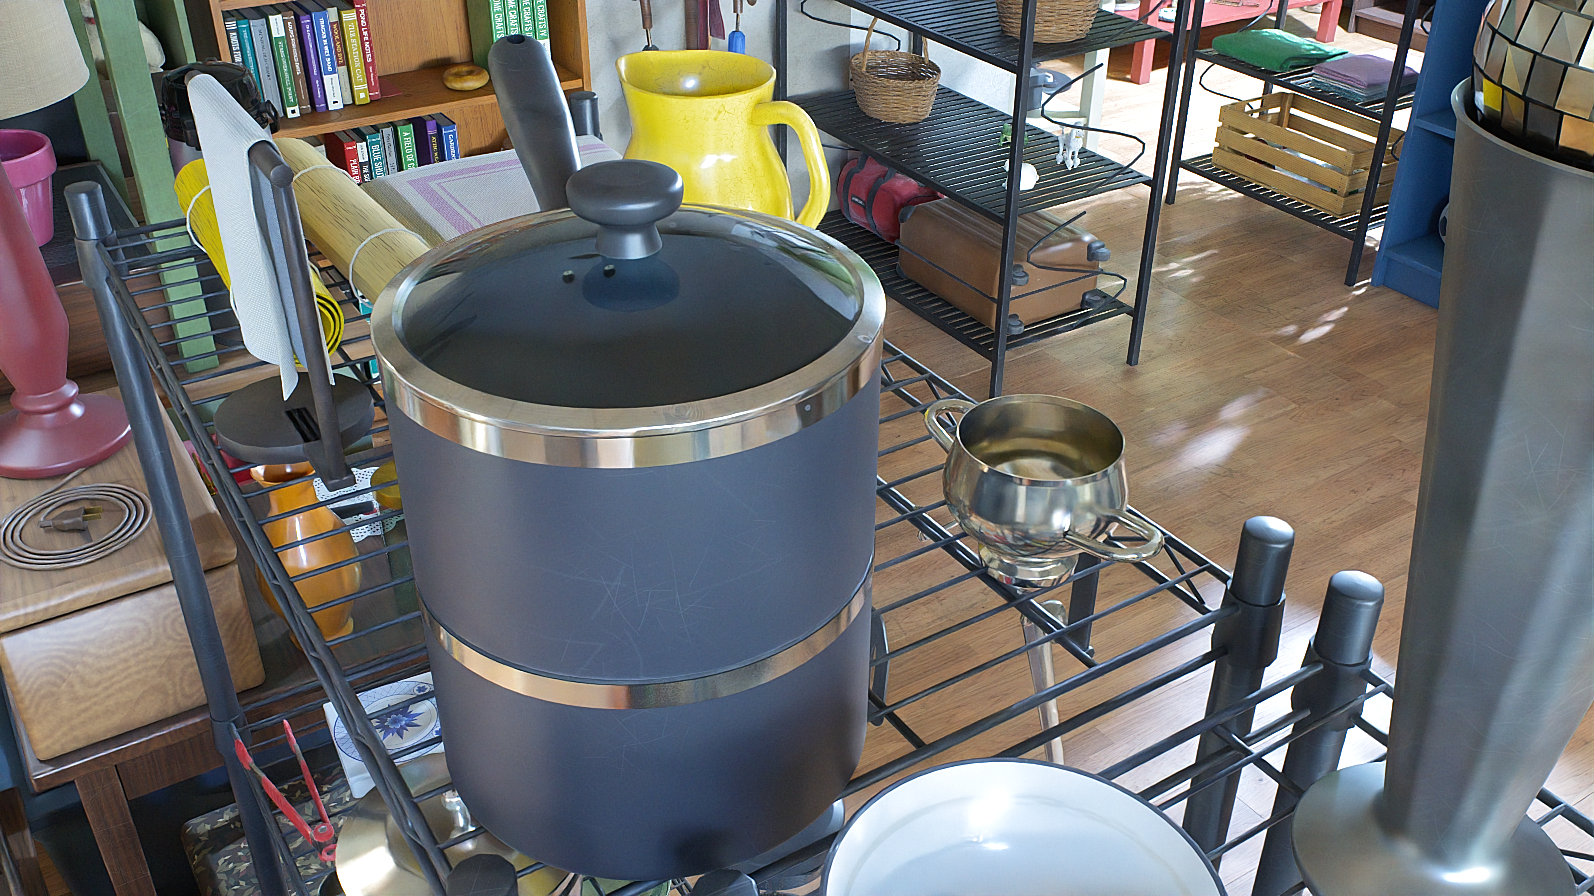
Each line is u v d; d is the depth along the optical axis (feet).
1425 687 1.670
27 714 4.670
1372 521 10.294
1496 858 1.782
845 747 1.927
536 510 1.544
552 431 1.481
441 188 3.682
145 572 4.663
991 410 2.435
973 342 11.527
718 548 1.586
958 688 8.756
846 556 1.747
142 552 4.719
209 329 6.039
